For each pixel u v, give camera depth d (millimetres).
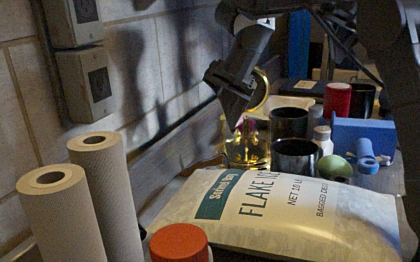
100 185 414
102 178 410
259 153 895
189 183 714
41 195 314
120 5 695
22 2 501
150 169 750
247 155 887
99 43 660
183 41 949
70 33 522
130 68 760
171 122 965
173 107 961
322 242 527
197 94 1082
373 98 1135
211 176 695
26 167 559
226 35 1211
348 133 857
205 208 597
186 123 886
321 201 583
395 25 424
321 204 576
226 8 679
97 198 422
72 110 595
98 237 376
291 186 612
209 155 961
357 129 847
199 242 269
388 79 473
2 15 477
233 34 699
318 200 584
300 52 1831
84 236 354
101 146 400
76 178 337
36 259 503
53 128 596
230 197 601
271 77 1532
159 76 871
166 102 923
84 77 557
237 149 920
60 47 543
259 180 639
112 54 699
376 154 866
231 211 580
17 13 497
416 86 449
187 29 957
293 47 1672
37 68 545
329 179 804
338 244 523
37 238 346
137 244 486
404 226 668
